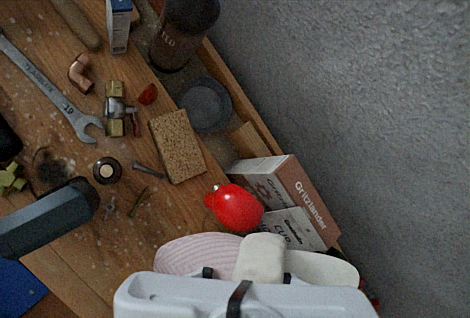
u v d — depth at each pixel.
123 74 0.401
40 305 0.993
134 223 0.404
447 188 0.321
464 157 0.277
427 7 0.218
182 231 0.439
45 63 0.348
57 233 0.225
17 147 0.319
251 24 0.409
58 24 0.356
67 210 0.231
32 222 0.215
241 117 0.537
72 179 0.358
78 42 0.369
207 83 0.501
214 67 0.490
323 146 0.478
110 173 0.300
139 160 0.411
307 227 0.374
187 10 0.298
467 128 0.256
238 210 0.329
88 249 0.371
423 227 0.396
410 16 0.233
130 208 0.402
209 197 0.422
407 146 0.333
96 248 0.376
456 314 0.460
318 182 0.560
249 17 0.402
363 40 0.291
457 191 0.311
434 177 0.327
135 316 0.148
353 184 0.475
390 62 0.281
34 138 0.341
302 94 0.432
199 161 0.426
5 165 0.323
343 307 0.177
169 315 0.147
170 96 0.481
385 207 0.446
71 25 0.344
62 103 0.353
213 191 0.346
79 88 0.354
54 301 1.018
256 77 0.496
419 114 0.292
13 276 0.946
